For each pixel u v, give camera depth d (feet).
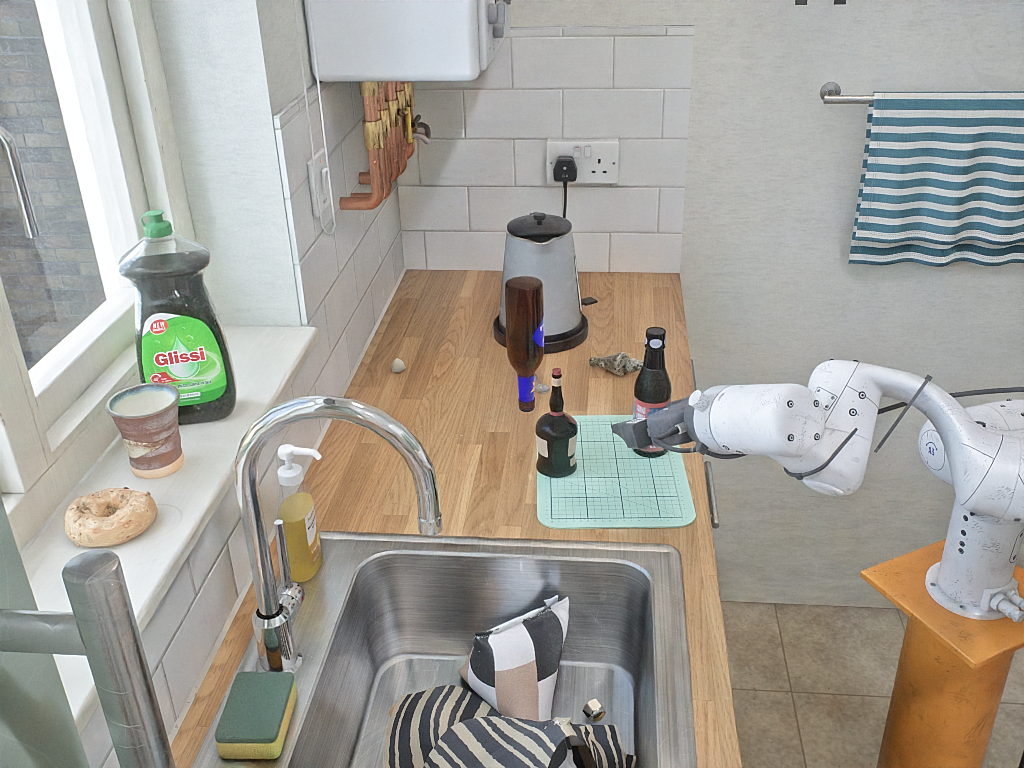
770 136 6.609
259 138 4.568
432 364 5.967
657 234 6.975
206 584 3.826
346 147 5.662
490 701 4.222
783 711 7.424
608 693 4.398
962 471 3.317
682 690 3.644
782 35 6.303
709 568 4.260
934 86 6.362
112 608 0.710
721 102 6.535
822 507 7.958
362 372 5.900
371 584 4.412
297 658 3.802
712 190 6.819
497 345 6.166
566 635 4.505
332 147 5.383
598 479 4.847
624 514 4.594
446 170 6.900
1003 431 4.018
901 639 8.046
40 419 3.552
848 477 3.388
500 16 4.979
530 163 6.820
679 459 4.982
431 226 7.107
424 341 6.241
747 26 6.297
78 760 0.939
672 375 5.771
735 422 3.426
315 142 5.077
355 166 5.867
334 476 4.947
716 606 4.051
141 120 4.365
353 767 4.082
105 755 3.079
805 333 7.257
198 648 3.765
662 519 4.553
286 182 4.663
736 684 7.669
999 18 6.137
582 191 6.879
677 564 4.268
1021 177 6.284
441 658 4.609
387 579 4.452
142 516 3.491
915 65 6.313
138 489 3.772
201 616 3.786
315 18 4.897
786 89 6.457
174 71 4.457
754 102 6.515
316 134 5.091
